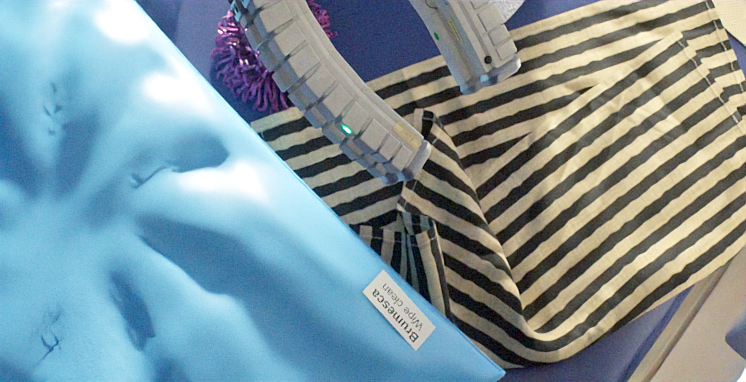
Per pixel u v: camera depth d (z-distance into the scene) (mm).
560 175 780
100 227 686
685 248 755
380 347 669
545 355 720
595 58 812
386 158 486
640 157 784
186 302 665
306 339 668
